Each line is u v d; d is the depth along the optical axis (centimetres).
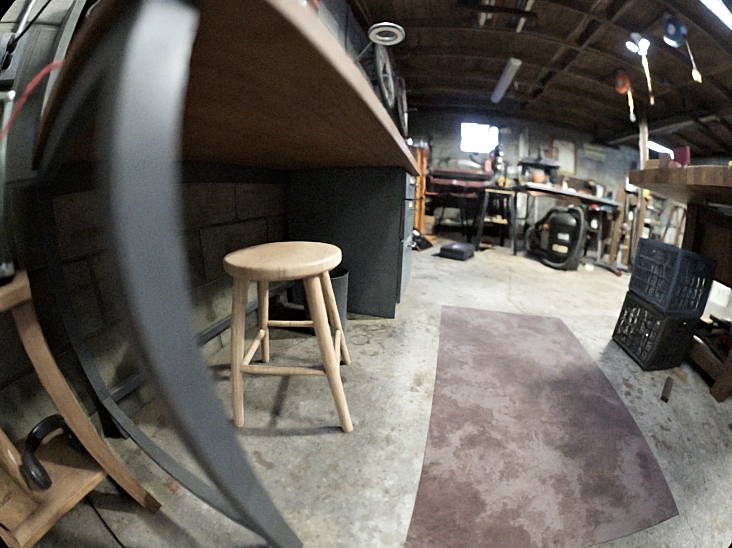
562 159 379.1
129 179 8.1
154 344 10.5
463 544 28.3
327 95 28.6
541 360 84.5
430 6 148.4
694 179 34.3
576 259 217.9
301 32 14.0
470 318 122.9
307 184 114.4
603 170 353.6
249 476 18.0
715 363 35.5
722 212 30.6
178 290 12.2
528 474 40.9
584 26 98.8
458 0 110.5
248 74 20.0
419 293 157.2
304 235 122.9
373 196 108.0
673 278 52.3
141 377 49.3
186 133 35.6
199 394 13.6
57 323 29.2
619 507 22.4
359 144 60.7
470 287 169.5
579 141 354.5
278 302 129.9
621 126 251.5
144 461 36.6
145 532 20.2
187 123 30.7
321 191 113.7
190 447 13.9
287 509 36.3
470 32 179.1
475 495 38.8
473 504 36.7
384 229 111.3
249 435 53.9
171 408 12.1
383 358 91.7
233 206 89.9
